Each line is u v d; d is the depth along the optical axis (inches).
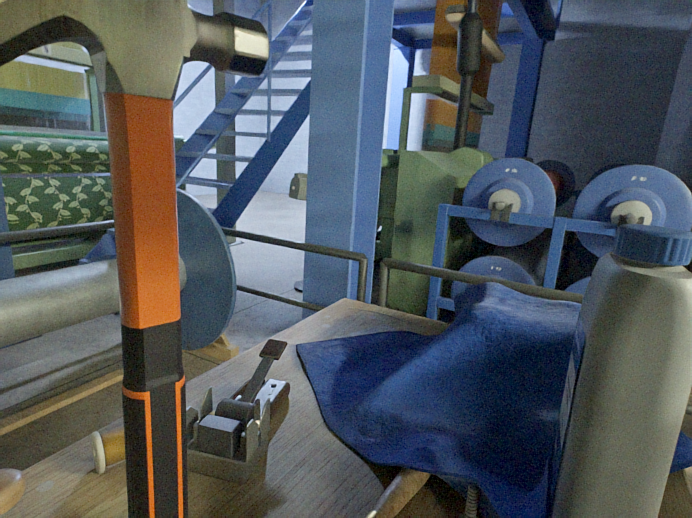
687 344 9.63
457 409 17.87
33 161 127.23
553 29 244.08
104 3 7.29
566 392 12.82
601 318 10.42
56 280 63.22
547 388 17.69
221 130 113.62
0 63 6.73
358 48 73.56
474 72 126.49
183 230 79.10
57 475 13.76
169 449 9.89
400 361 22.03
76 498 12.95
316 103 79.34
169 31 8.02
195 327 82.41
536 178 86.42
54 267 136.97
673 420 10.10
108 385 74.61
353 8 72.74
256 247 178.70
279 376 20.10
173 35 8.08
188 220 77.99
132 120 7.98
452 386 18.42
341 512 12.92
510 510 13.29
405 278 113.01
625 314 9.99
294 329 25.27
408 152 106.42
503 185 88.22
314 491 13.62
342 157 78.78
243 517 12.56
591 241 83.86
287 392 18.23
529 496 13.79
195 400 17.91
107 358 84.10
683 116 186.10
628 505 10.69
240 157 128.82
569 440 11.42
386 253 160.75
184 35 8.20
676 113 207.29
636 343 9.92
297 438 15.98
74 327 96.46
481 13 171.35
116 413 67.94
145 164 8.28
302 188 123.18
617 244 11.05
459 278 66.63
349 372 20.58
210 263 77.31
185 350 88.22
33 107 141.20
